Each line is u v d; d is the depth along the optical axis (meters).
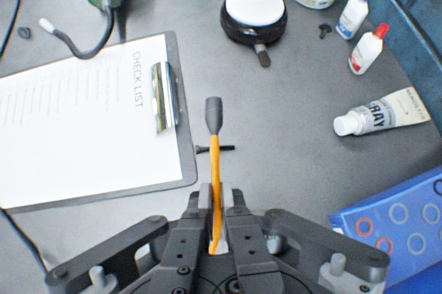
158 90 0.300
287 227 0.104
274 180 0.276
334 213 0.246
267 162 0.283
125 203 0.271
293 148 0.287
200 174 0.280
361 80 0.315
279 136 0.292
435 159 0.276
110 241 0.097
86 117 0.303
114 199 0.273
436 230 0.245
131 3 0.374
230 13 0.307
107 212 0.268
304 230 0.100
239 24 0.304
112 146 0.289
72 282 0.074
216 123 0.163
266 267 0.071
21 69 0.341
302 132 0.293
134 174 0.278
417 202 0.257
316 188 0.271
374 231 0.250
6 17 0.386
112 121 0.300
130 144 0.289
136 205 0.270
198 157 0.287
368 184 0.270
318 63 0.324
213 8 0.362
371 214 0.256
